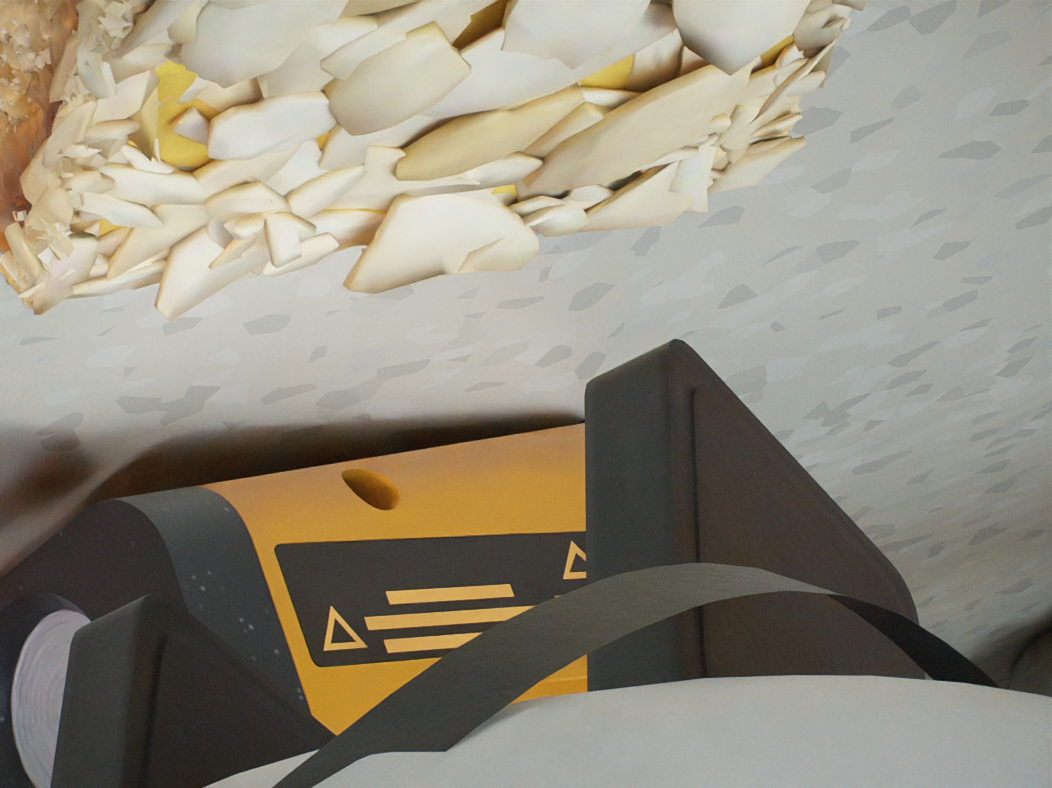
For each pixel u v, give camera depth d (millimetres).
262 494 263
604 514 119
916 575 412
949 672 115
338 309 259
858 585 129
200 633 136
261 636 253
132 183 187
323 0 172
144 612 133
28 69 184
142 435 269
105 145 181
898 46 250
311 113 185
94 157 183
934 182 280
